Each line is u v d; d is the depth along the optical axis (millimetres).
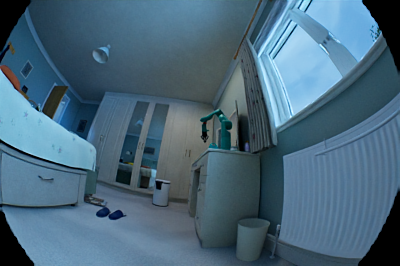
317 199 314
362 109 184
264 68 1233
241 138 1398
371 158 108
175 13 1163
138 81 2481
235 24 1237
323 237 189
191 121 2869
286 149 681
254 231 493
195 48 1698
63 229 284
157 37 1519
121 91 2824
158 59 1932
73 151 645
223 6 1023
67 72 1924
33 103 1165
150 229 821
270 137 716
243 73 1244
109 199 1332
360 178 139
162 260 427
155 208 1539
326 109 398
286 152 676
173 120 2823
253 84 987
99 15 962
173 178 2351
